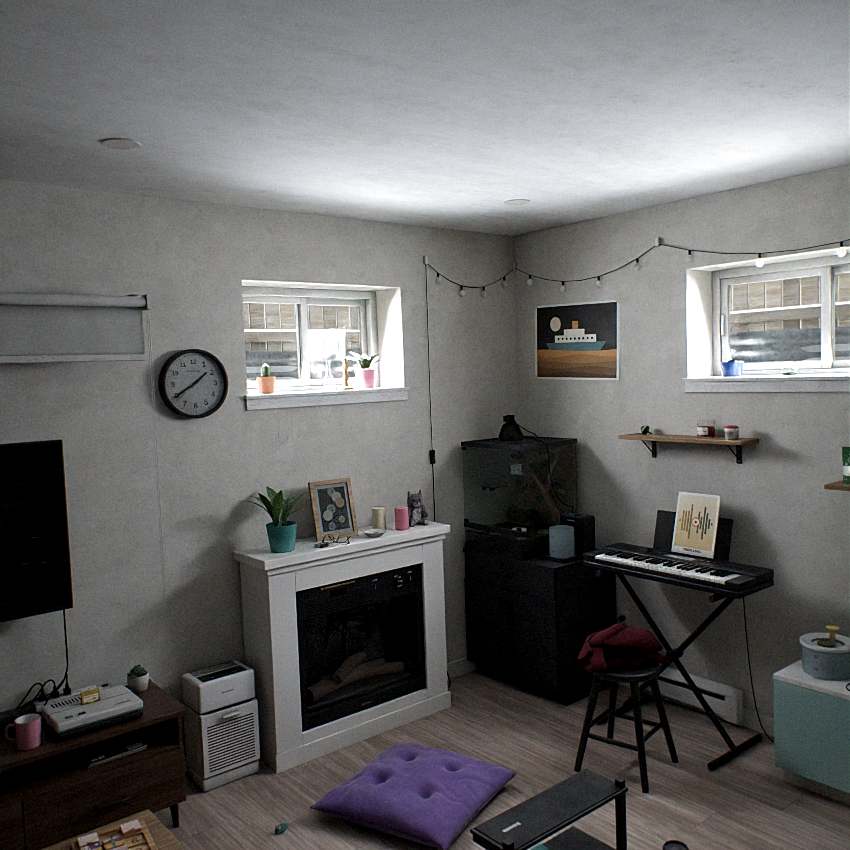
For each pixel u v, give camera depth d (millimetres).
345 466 4038
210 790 3387
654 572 3620
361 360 4242
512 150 2874
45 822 2783
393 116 2443
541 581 4078
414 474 4319
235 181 3181
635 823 3031
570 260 4420
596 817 3080
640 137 2770
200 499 3559
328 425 3968
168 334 3448
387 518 4213
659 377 4032
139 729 3242
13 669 3102
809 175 3396
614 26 1853
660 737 3716
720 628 3866
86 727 2884
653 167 3203
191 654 3553
